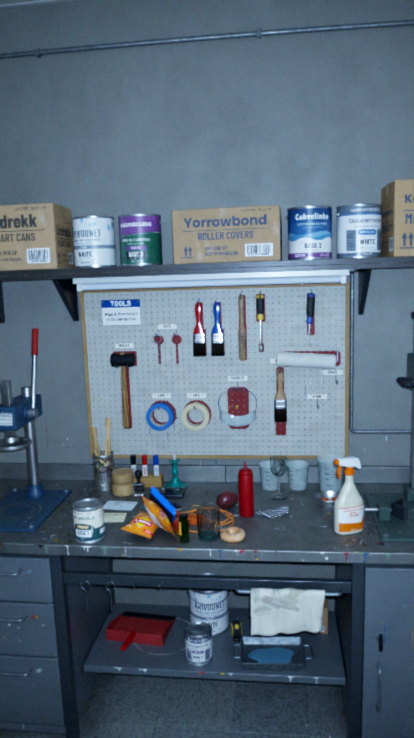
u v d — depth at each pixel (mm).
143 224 2246
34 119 2439
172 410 2510
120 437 2596
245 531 2077
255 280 2240
